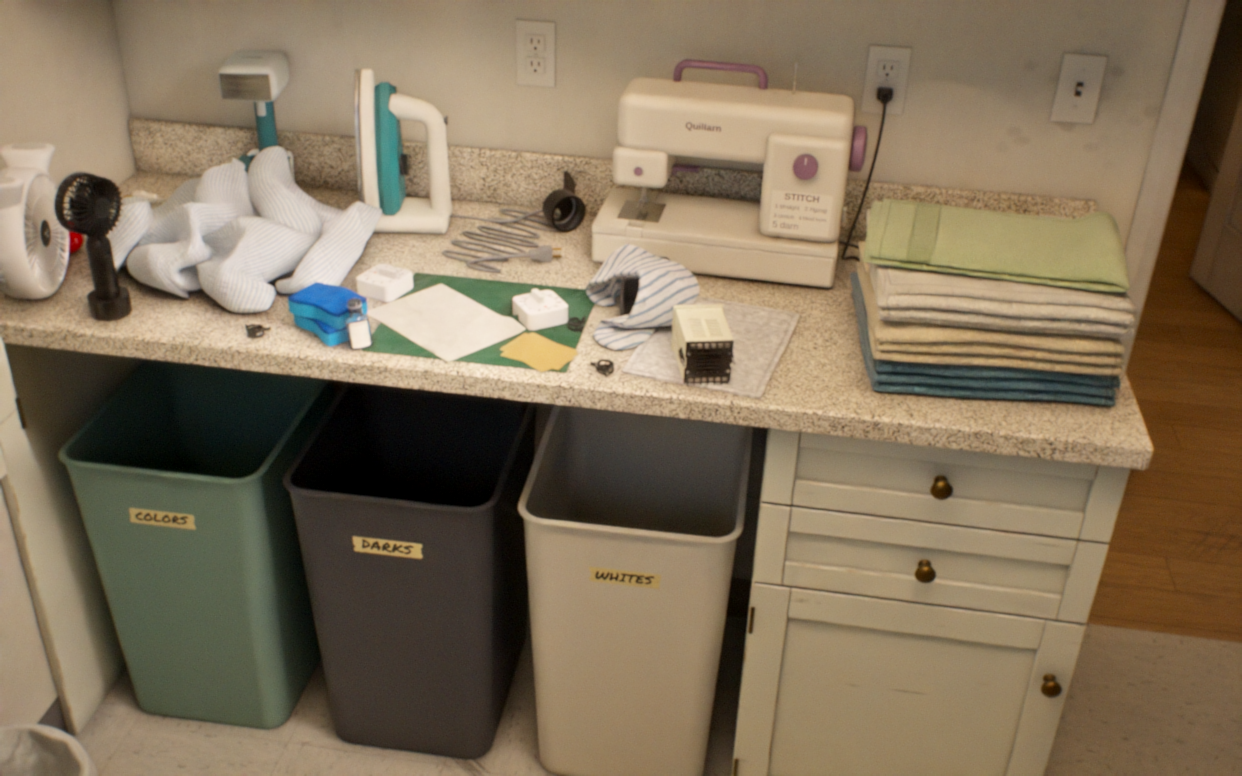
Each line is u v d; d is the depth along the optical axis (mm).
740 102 1984
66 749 2021
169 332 1886
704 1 2119
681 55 2170
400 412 2496
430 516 2076
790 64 2147
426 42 2234
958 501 1820
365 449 2495
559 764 2341
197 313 1940
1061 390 1768
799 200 2008
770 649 2015
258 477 2120
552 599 2124
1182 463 3326
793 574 1934
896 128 2172
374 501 2067
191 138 2380
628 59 2189
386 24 2229
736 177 2241
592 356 1858
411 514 2080
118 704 2484
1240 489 3230
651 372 1815
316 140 2339
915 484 1826
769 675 2043
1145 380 3698
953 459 1787
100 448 2279
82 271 2053
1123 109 2094
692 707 2213
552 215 2206
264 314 1943
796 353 1883
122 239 1983
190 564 2227
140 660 2382
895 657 1992
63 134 2186
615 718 2255
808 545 1911
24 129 2076
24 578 2215
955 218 1879
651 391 1777
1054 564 1856
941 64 2106
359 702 2343
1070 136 2130
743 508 2078
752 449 2545
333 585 2193
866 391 1794
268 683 2371
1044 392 1777
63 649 2324
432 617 2199
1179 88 2049
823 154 1963
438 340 1884
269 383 2517
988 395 1773
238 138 2363
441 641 2227
